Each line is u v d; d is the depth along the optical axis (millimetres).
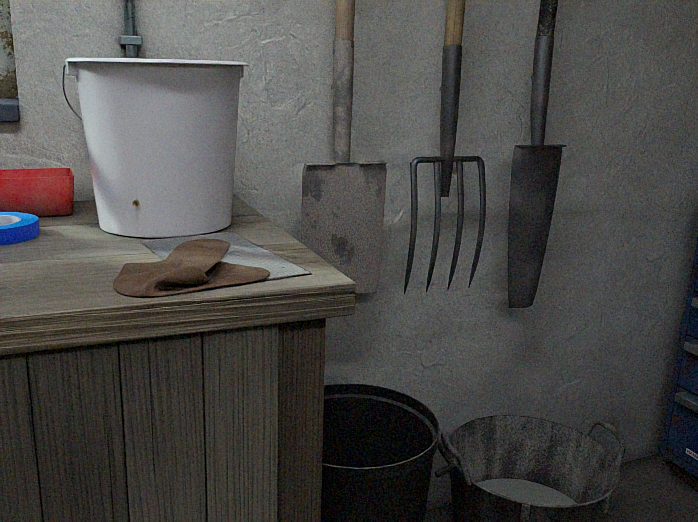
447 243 1676
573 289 1873
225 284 829
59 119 1275
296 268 913
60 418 787
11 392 758
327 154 1496
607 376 2012
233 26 1351
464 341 1775
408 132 1557
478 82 1593
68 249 976
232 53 1363
